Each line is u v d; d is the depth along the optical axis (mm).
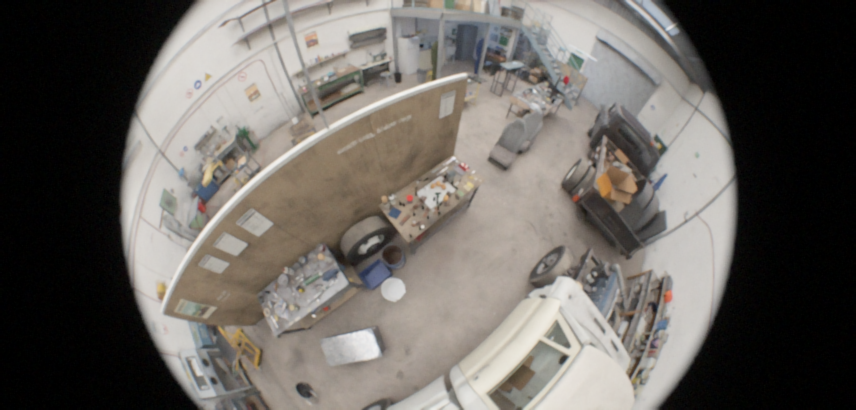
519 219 3049
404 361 1921
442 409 833
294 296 1544
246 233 1010
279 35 2312
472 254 2736
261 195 972
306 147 1052
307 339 1917
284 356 1669
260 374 1309
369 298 2356
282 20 2023
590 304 1158
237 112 2852
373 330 1936
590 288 1753
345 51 3955
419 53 5150
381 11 3569
